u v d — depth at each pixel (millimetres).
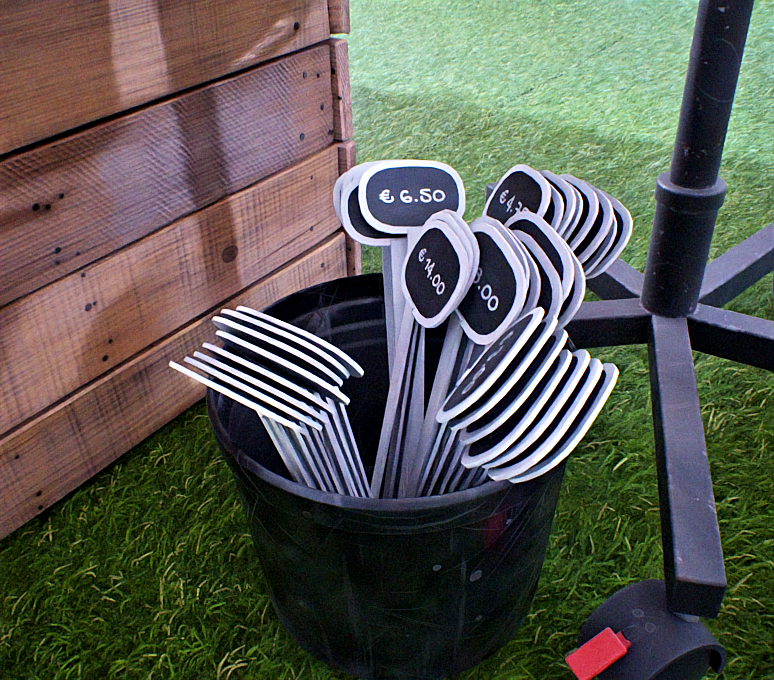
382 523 361
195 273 634
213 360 328
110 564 563
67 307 547
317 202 729
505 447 302
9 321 514
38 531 582
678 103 1287
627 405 667
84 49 494
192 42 558
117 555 565
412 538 373
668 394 509
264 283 704
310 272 751
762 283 815
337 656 456
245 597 519
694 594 394
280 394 312
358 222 479
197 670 475
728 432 643
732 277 630
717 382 698
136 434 636
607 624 426
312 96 676
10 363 525
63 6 474
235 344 341
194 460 628
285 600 456
